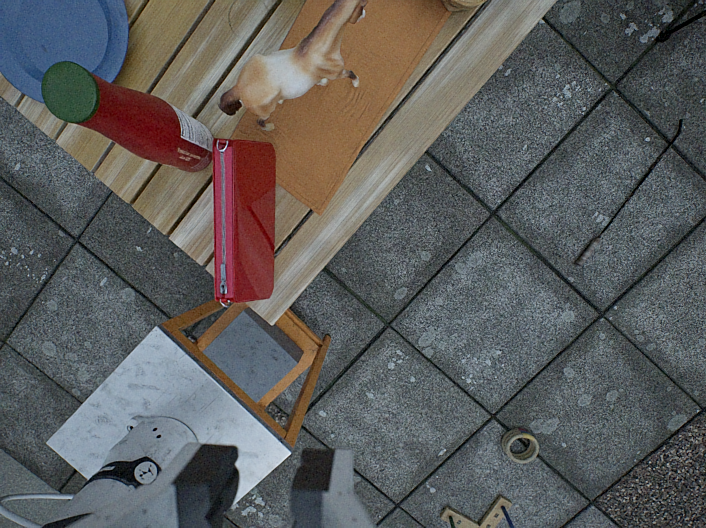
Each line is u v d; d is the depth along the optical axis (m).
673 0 1.076
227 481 0.089
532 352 1.278
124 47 0.464
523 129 1.157
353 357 1.319
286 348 1.081
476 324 1.272
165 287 1.312
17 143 1.253
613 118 1.138
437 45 0.460
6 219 1.300
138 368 0.625
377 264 1.257
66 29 0.476
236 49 0.473
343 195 0.497
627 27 1.094
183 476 0.079
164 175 0.506
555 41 1.110
